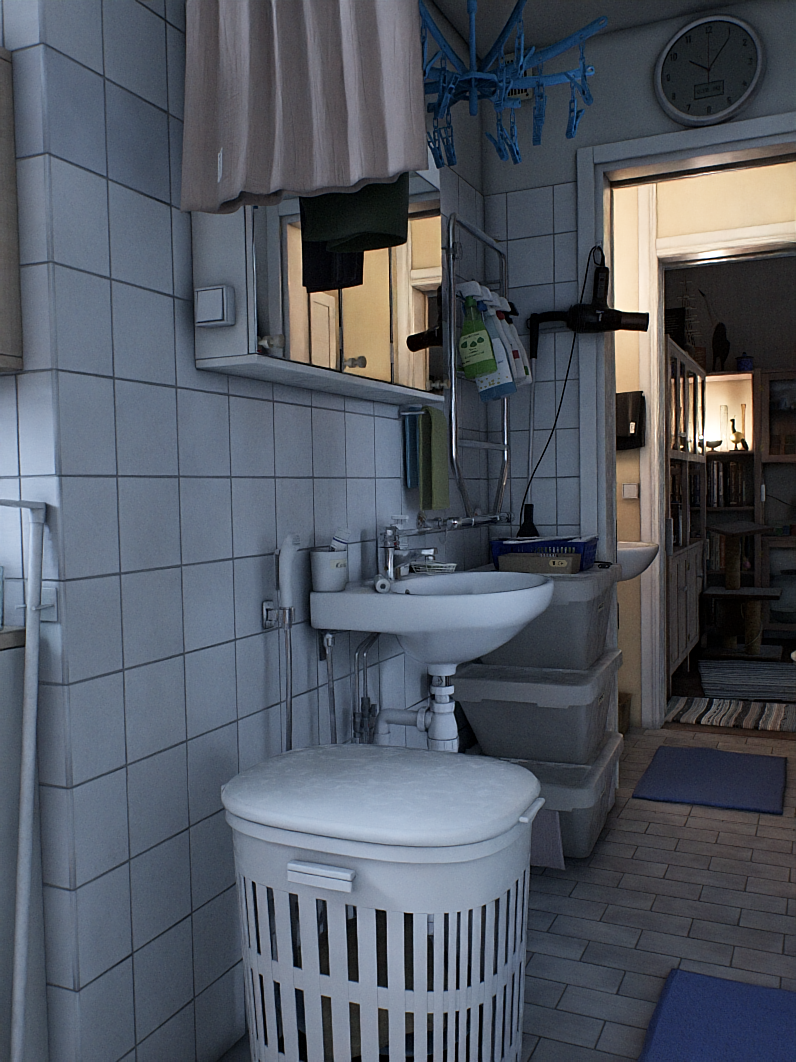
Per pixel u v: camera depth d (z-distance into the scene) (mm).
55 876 1386
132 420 1488
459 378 2822
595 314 2786
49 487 1353
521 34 1486
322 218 1395
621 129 2831
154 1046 1540
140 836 1507
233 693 1744
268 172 1298
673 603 4647
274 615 1826
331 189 1287
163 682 1559
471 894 1238
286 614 1808
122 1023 1469
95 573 1413
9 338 1338
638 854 2613
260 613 1827
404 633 1904
